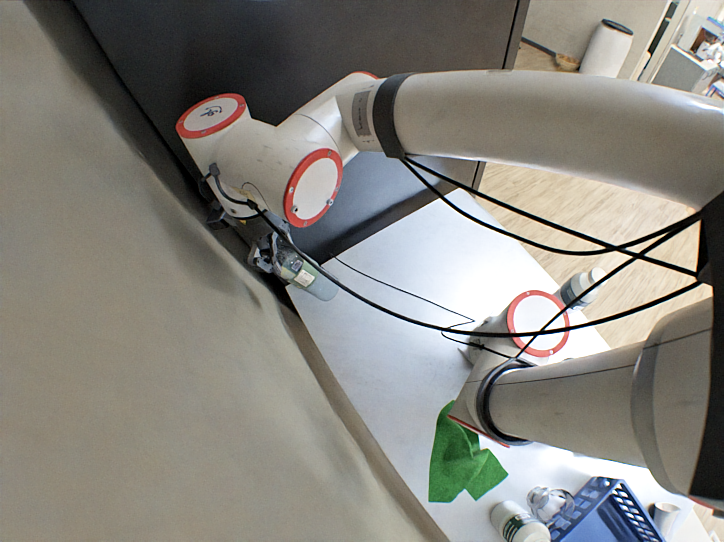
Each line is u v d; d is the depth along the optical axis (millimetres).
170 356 195
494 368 361
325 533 223
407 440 545
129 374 137
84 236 145
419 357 624
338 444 485
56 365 84
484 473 492
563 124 142
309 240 676
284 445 293
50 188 116
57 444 63
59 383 81
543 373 243
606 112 124
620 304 1573
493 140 179
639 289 1613
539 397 222
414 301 684
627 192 2016
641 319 1517
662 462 83
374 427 559
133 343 157
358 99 228
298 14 270
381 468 653
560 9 2664
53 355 84
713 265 85
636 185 141
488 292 688
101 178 190
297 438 340
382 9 319
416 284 703
